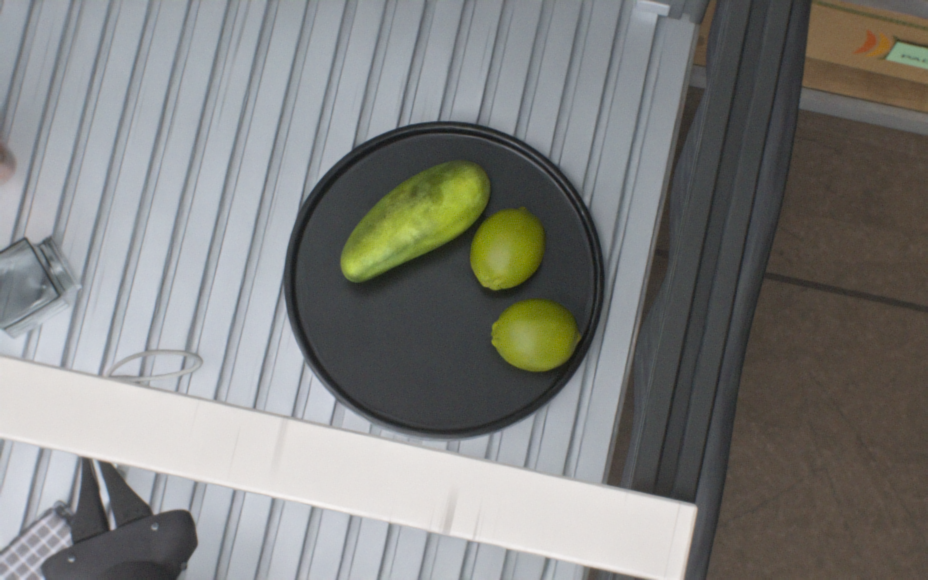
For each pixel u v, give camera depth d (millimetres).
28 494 1976
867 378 2713
